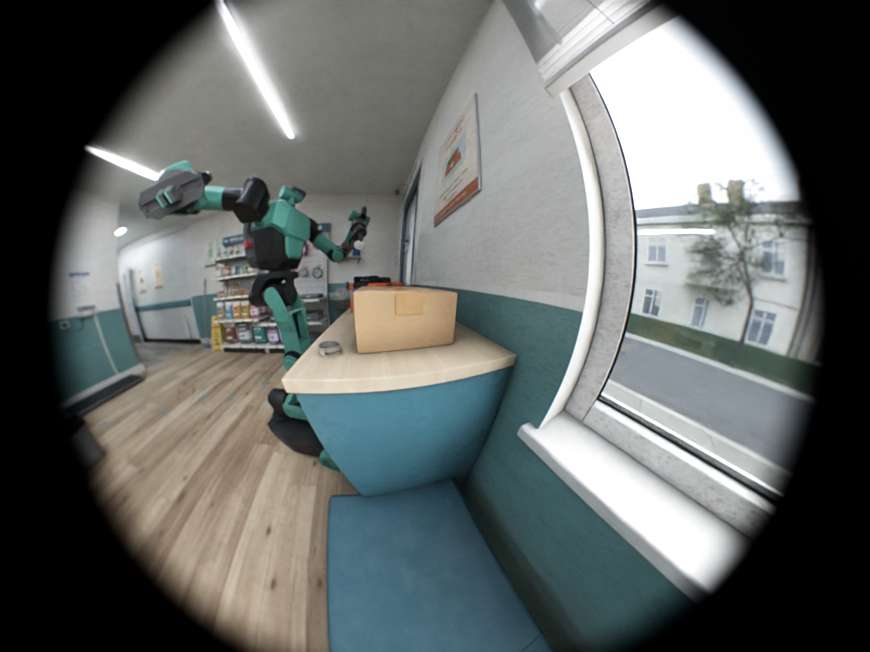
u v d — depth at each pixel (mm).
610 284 158
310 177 1131
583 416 187
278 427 525
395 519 196
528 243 228
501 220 281
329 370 170
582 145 95
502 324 310
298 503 271
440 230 603
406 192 1532
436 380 204
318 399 155
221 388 625
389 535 152
